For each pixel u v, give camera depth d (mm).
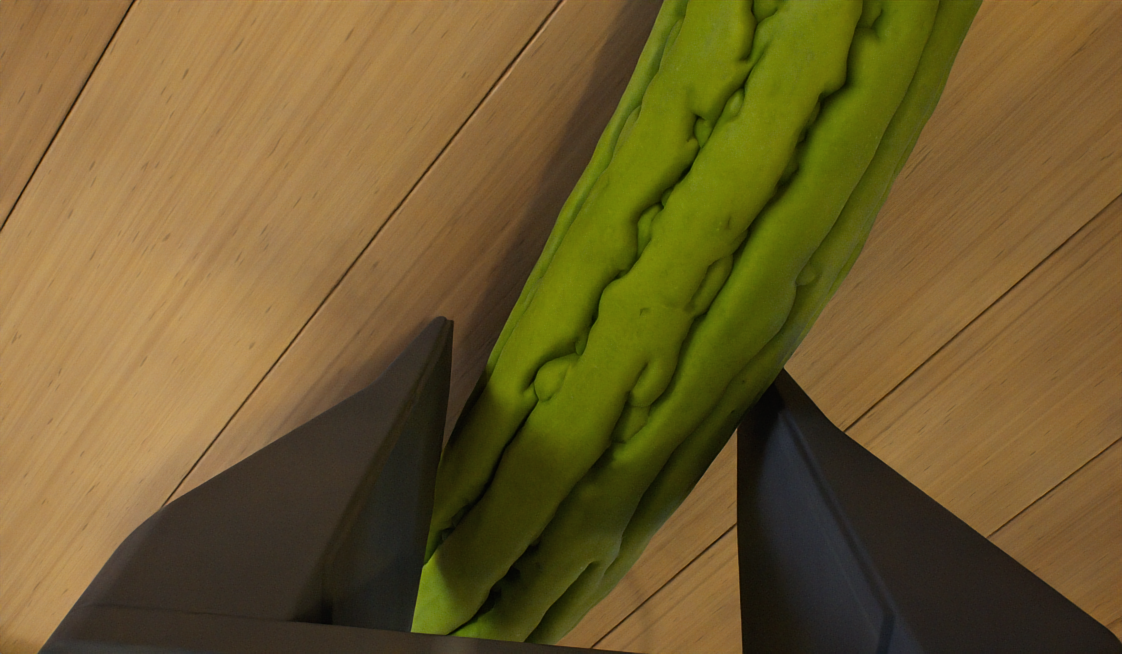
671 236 125
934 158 163
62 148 151
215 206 158
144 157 153
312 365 176
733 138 119
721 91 120
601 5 145
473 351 177
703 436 143
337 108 151
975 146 162
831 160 120
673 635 223
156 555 100
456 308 172
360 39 146
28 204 156
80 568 199
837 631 115
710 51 119
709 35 119
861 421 192
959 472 201
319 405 181
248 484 114
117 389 176
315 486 115
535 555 156
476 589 161
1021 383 190
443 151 156
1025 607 105
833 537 119
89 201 156
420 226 163
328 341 174
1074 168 165
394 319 172
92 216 158
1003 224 170
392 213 161
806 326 142
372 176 157
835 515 119
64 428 180
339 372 177
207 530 105
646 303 129
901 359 185
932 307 179
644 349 132
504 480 149
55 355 171
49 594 202
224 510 109
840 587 115
